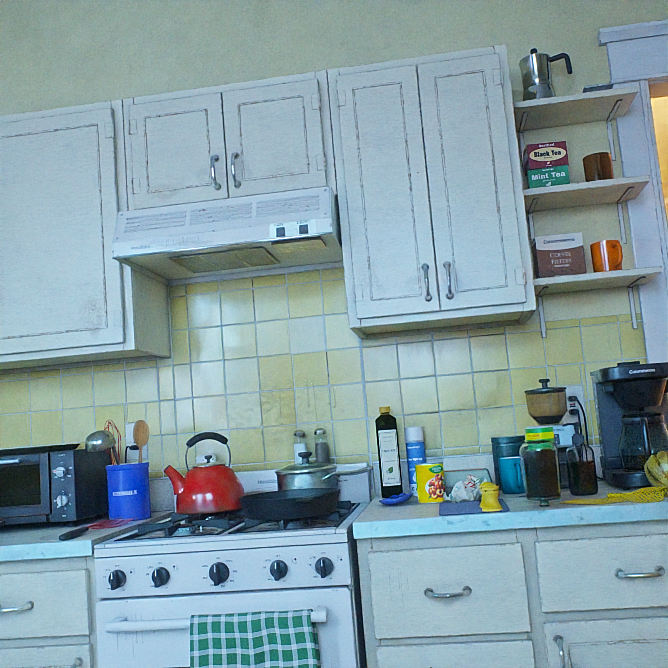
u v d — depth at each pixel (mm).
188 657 1770
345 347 2445
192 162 2240
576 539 1729
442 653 1740
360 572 1804
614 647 1692
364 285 2132
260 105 2230
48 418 2557
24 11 2732
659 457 1891
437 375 2397
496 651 1725
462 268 2099
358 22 2555
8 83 2711
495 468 2244
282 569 1758
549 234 2396
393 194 2148
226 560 1794
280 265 2456
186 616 1781
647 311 2312
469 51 2182
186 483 2193
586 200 2325
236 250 2194
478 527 1737
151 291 2403
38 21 2720
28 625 1880
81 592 1870
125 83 2649
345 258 2168
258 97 2233
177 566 1808
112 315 2225
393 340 2426
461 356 2391
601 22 2443
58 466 2203
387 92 2181
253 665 1679
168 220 2130
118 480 2234
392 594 1769
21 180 2310
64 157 2298
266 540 1786
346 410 2423
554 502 1846
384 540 1804
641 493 1797
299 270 2486
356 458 2403
